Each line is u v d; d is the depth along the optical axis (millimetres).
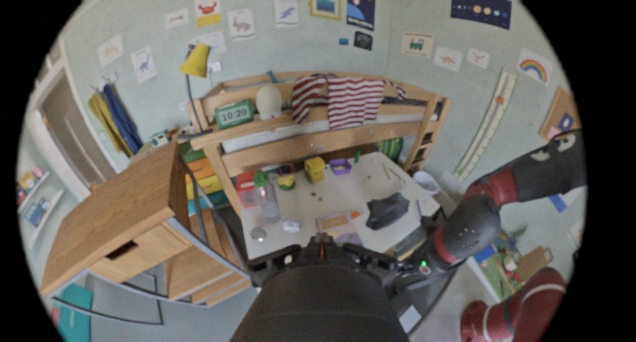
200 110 413
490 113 583
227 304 822
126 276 250
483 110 642
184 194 527
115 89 546
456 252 157
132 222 240
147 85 727
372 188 674
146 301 662
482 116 672
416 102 1130
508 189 123
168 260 611
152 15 350
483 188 158
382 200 597
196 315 713
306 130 696
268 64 1107
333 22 956
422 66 1027
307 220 563
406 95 710
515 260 307
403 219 540
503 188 134
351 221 535
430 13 567
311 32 994
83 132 1040
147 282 792
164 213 285
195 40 702
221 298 804
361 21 981
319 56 1195
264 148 637
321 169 663
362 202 617
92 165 1510
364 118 713
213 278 584
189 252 668
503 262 406
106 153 773
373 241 486
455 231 162
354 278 52
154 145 825
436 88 1009
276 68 1159
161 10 364
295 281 52
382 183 696
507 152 526
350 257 132
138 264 274
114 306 469
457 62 664
